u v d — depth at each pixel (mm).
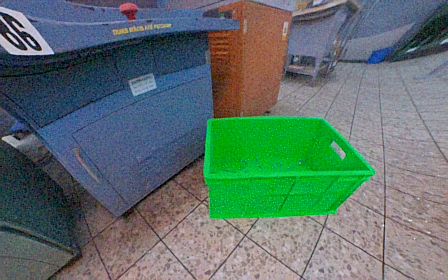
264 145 774
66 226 563
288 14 702
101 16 265
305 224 571
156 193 764
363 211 565
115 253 566
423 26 2830
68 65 270
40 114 275
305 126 667
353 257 453
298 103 1403
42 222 426
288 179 442
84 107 341
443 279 395
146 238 603
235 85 761
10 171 432
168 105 532
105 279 496
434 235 471
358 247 472
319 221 570
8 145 517
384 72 2460
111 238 613
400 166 716
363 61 3557
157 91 473
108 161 467
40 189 541
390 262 424
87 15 251
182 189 766
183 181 803
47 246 399
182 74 504
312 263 469
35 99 258
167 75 467
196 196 727
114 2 303
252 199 538
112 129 428
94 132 392
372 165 744
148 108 482
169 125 582
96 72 318
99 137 410
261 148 791
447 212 525
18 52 178
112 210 571
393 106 1298
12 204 356
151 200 736
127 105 426
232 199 543
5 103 236
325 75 2252
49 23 183
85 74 303
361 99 1491
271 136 729
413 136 903
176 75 490
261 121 671
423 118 1064
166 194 753
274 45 762
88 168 389
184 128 648
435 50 2847
